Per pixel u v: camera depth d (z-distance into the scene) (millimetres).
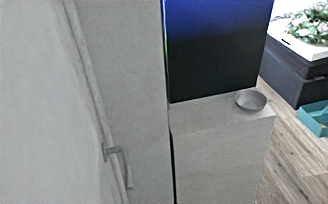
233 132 1022
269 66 2258
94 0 605
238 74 1038
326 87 2009
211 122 1002
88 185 441
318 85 1973
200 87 1036
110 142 797
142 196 1114
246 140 1069
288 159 1788
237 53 976
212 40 920
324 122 1998
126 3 623
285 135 1937
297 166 1747
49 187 258
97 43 666
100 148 668
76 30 572
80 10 612
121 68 723
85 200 401
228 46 949
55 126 315
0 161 179
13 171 193
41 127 267
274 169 1738
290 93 2085
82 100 560
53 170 278
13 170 194
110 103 787
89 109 609
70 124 393
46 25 379
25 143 222
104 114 758
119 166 968
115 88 758
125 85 759
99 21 635
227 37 926
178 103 1058
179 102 1059
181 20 851
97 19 631
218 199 1300
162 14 846
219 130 998
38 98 275
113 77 734
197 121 1011
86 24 633
